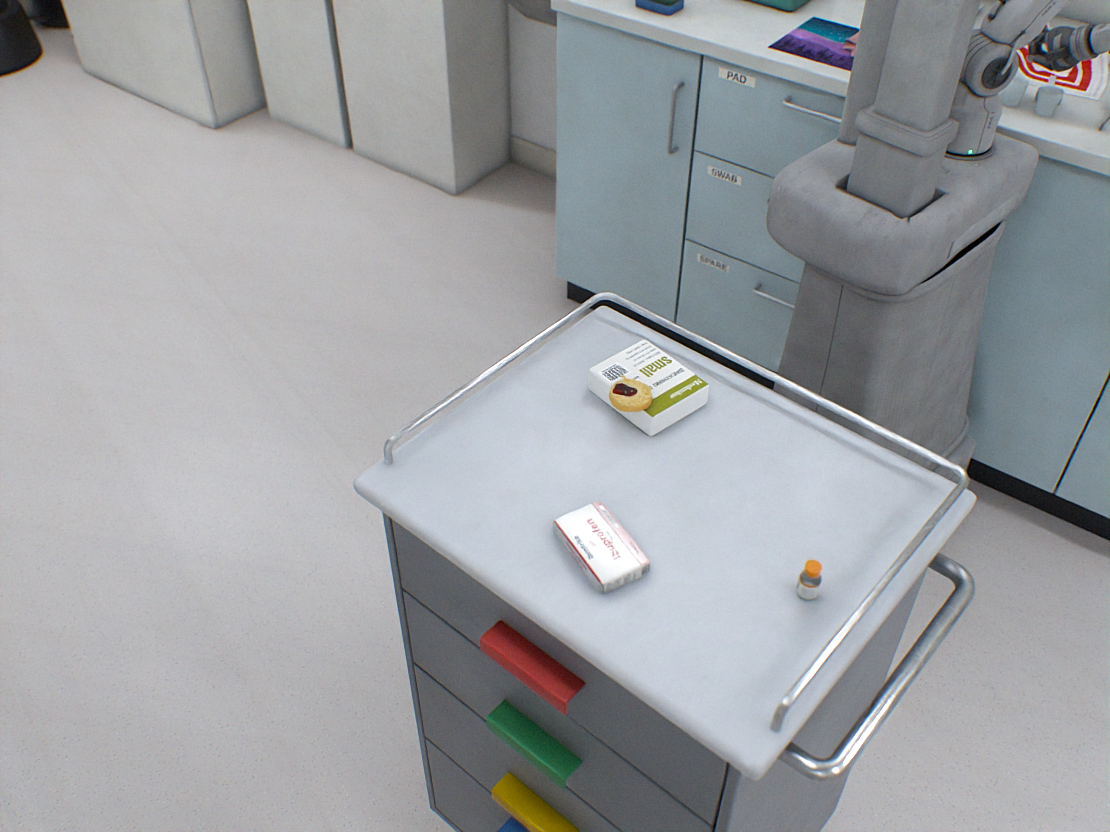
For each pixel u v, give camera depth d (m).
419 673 1.452
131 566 2.284
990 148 1.815
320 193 3.466
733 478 1.222
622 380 1.280
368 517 2.398
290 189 3.484
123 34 3.809
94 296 3.025
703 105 2.321
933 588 2.261
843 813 1.879
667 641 1.051
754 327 2.584
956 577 1.204
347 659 2.111
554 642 1.127
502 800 1.393
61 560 2.295
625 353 1.338
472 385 1.292
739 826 1.127
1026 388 2.214
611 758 1.181
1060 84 2.055
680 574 1.115
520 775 1.396
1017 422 2.273
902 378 1.888
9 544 2.327
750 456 1.250
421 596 1.306
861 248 1.691
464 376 2.774
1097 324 2.042
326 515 2.401
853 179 1.718
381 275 3.117
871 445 1.266
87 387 2.726
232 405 2.679
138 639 2.142
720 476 1.224
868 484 1.217
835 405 1.267
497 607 1.176
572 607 1.081
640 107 2.429
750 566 1.124
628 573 1.092
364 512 2.409
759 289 2.509
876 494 1.205
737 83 2.238
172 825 1.850
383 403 2.691
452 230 3.306
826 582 1.109
